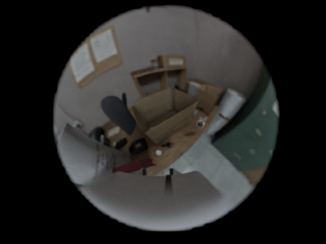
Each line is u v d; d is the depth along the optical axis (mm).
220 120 740
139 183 62
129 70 428
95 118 431
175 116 230
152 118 489
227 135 611
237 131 449
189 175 86
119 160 201
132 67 425
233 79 466
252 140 251
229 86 579
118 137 409
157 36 292
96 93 333
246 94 380
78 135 66
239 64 257
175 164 874
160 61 443
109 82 373
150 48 373
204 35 302
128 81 493
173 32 293
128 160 266
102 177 82
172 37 348
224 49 282
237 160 472
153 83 687
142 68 489
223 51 318
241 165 379
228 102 527
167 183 63
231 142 565
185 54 602
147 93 662
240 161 411
